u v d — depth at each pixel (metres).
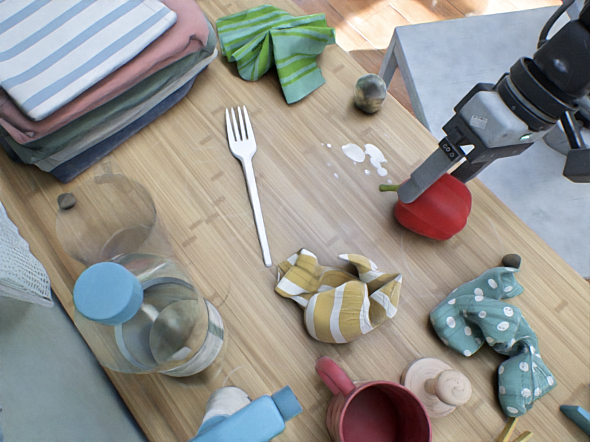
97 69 0.464
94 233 0.516
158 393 0.457
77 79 0.456
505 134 0.365
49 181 0.537
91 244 0.511
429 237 0.496
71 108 0.465
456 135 0.394
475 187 0.545
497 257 0.514
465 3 1.732
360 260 0.459
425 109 0.798
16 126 0.459
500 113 0.365
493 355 0.476
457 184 0.474
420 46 0.847
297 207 0.532
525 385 0.434
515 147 0.421
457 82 0.820
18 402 0.257
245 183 0.541
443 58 0.838
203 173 0.545
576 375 0.471
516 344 0.455
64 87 0.451
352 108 0.581
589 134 0.733
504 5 1.732
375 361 0.472
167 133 0.563
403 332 0.483
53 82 0.454
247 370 0.466
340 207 0.533
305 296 0.480
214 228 0.520
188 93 0.585
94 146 0.542
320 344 0.477
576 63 0.340
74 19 0.488
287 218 0.526
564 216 0.731
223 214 0.527
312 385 0.463
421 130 0.571
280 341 0.477
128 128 0.554
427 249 0.516
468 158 0.392
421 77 0.822
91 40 0.478
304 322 0.467
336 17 1.697
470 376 0.468
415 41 0.851
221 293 0.494
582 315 0.493
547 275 0.508
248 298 0.493
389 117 0.577
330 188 0.541
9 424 0.234
